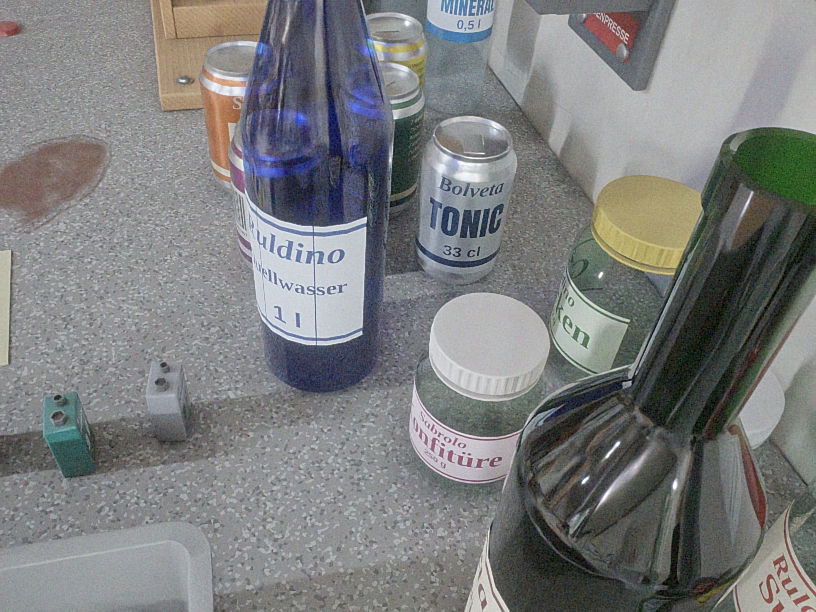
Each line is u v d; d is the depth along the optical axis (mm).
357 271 405
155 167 640
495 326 377
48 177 618
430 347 381
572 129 668
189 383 472
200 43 776
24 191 602
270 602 374
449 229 512
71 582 323
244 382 475
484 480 407
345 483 427
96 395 460
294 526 405
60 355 481
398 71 561
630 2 501
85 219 583
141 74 757
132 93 728
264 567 387
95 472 421
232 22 783
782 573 319
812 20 397
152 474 422
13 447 429
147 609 351
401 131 544
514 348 367
